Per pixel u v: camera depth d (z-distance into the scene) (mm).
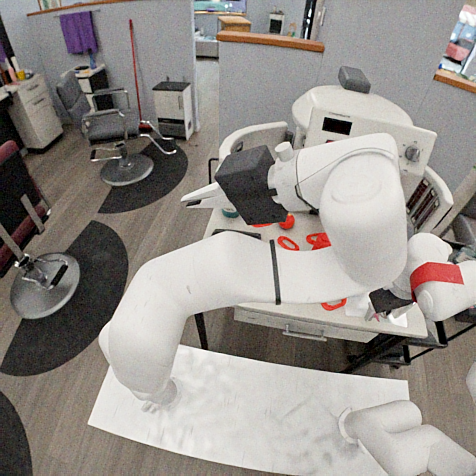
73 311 1612
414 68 889
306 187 278
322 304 862
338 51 923
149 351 257
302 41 940
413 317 838
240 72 1076
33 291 1642
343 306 863
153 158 2739
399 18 766
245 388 847
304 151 284
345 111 517
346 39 879
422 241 400
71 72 1872
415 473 397
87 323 1569
